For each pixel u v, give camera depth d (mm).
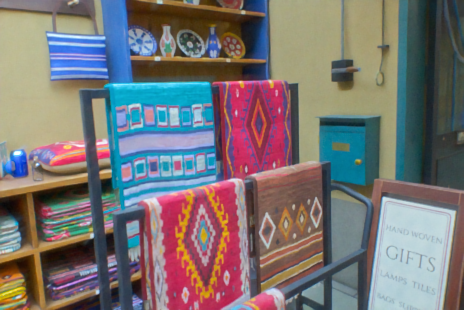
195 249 900
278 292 924
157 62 2169
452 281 1462
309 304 1368
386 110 2019
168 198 850
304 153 2492
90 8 2065
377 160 2079
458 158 2354
